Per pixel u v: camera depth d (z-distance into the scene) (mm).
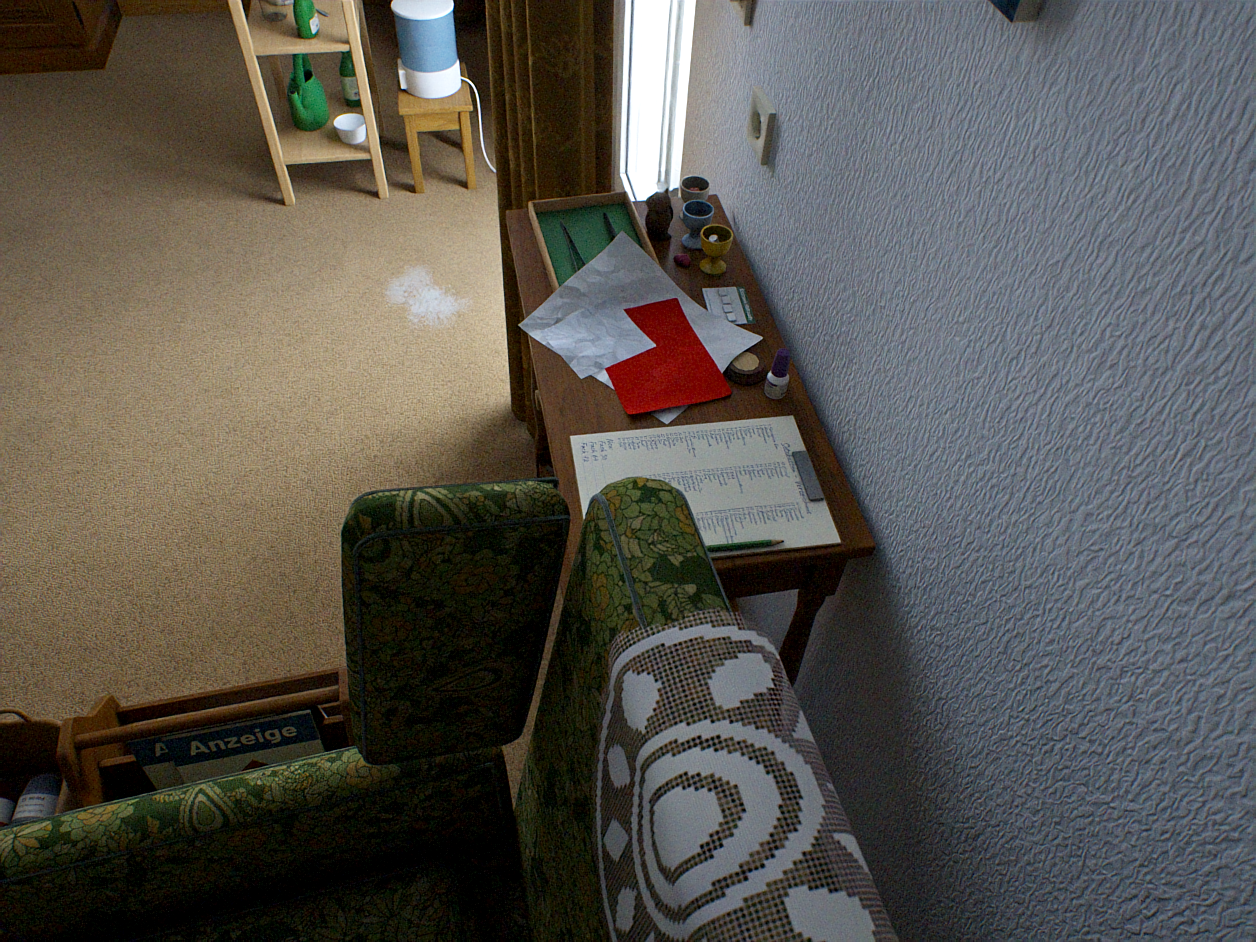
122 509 2027
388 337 2423
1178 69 583
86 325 2408
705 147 1657
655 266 1358
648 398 1235
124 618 1851
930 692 1039
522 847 1186
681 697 663
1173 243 605
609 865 773
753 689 655
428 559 762
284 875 1138
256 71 2474
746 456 1172
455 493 767
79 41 3188
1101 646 730
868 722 1233
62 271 2546
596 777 787
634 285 1354
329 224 2735
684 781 638
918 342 964
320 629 1852
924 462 984
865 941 554
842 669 1304
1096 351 692
